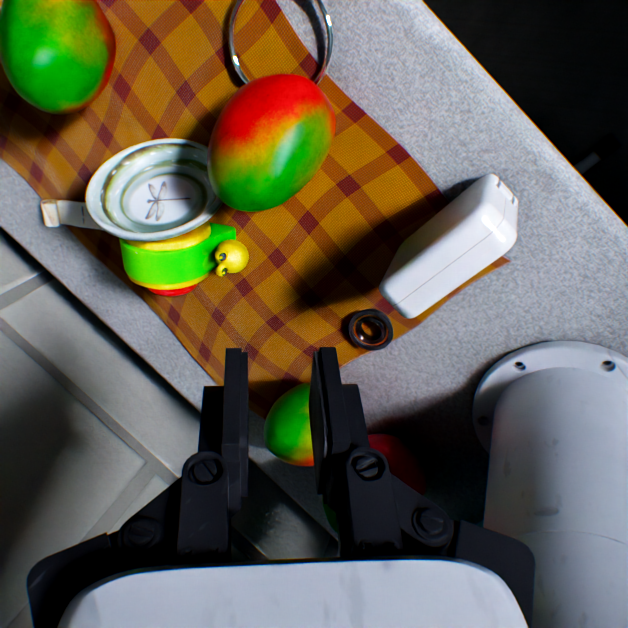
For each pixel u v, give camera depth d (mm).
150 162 401
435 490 482
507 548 143
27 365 536
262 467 544
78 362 574
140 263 384
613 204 1126
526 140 331
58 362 560
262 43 354
